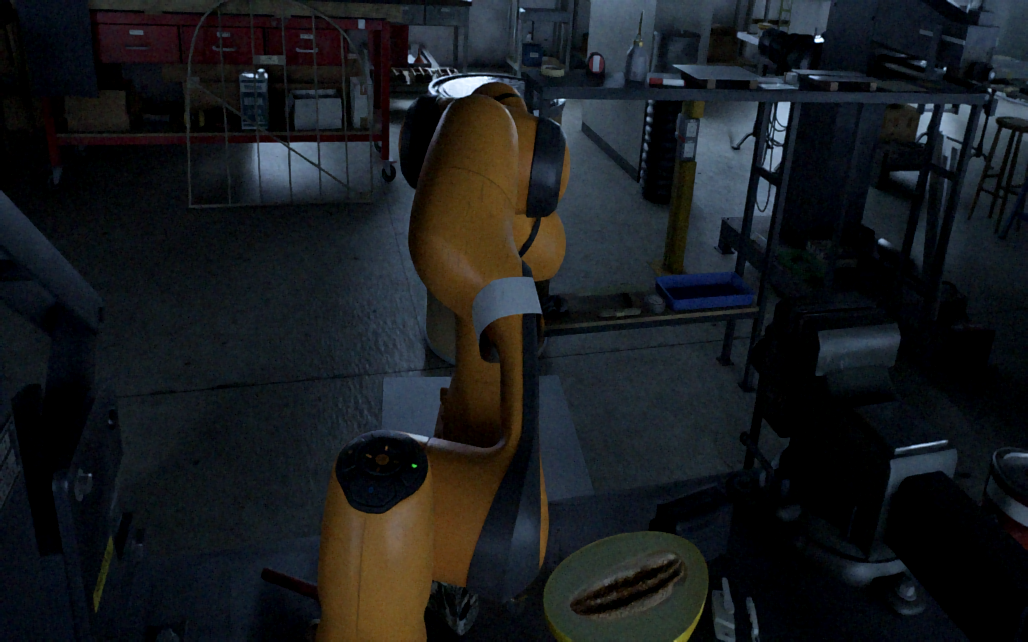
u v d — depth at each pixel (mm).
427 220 712
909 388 3186
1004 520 978
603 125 5780
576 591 849
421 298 3540
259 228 4072
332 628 522
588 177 5244
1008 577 786
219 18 4157
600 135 5846
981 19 3066
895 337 1046
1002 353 3517
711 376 3152
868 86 2801
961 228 4965
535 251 1164
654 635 805
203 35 4251
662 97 2549
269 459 2489
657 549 914
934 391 3181
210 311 3278
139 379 2808
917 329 3291
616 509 1082
